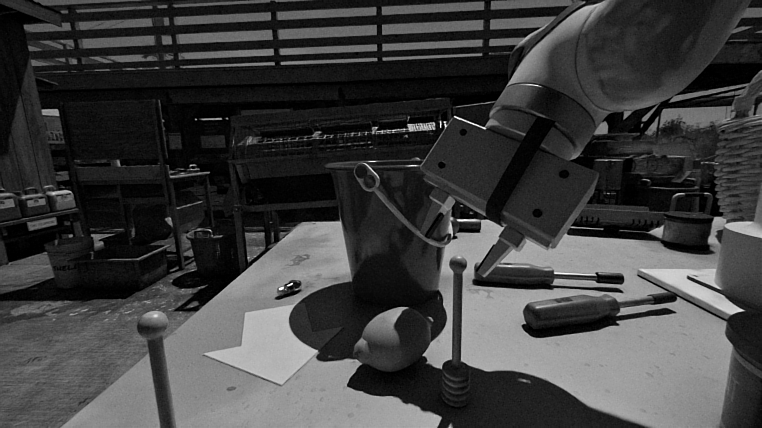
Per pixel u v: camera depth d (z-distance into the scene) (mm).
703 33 180
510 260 530
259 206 2451
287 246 639
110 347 1798
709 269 448
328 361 286
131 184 3035
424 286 385
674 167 3257
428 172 279
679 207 2926
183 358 295
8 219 3271
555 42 234
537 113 229
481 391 246
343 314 368
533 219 228
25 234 3512
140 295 2460
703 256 527
